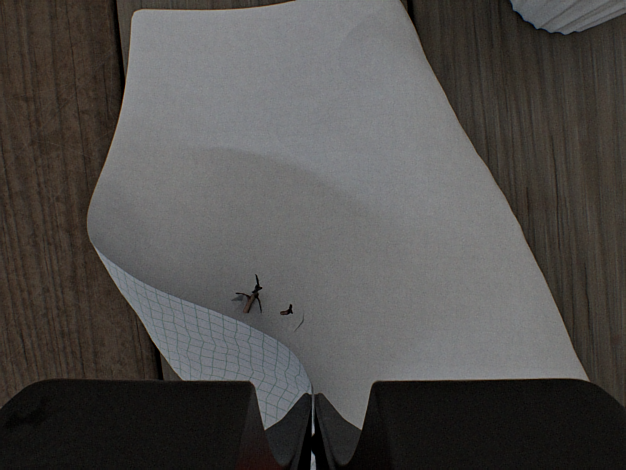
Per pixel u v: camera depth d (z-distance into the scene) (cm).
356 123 17.7
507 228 17.6
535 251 21.4
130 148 20.1
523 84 20.8
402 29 18.2
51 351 22.8
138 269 17.5
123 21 21.3
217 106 20.7
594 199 21.1
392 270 16.5
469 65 20.9
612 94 20.7
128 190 19.3
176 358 16.3
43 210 22.2
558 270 21.5
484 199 17.2
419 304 16.4
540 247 21.4
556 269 21.5
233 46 20.8
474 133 21.1
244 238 18.5
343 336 16.7
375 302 16.5
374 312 16.5
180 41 21.1
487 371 16.7
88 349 22.7
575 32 20.5
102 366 22.7
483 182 17.4
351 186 17.4
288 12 20.0
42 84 21.7
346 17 18.7
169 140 20.5
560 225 21.3
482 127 21.1
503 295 16.9
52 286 22.5
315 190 17.9
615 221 21.2
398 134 17.1
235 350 14.9
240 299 17.9
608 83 20.7
